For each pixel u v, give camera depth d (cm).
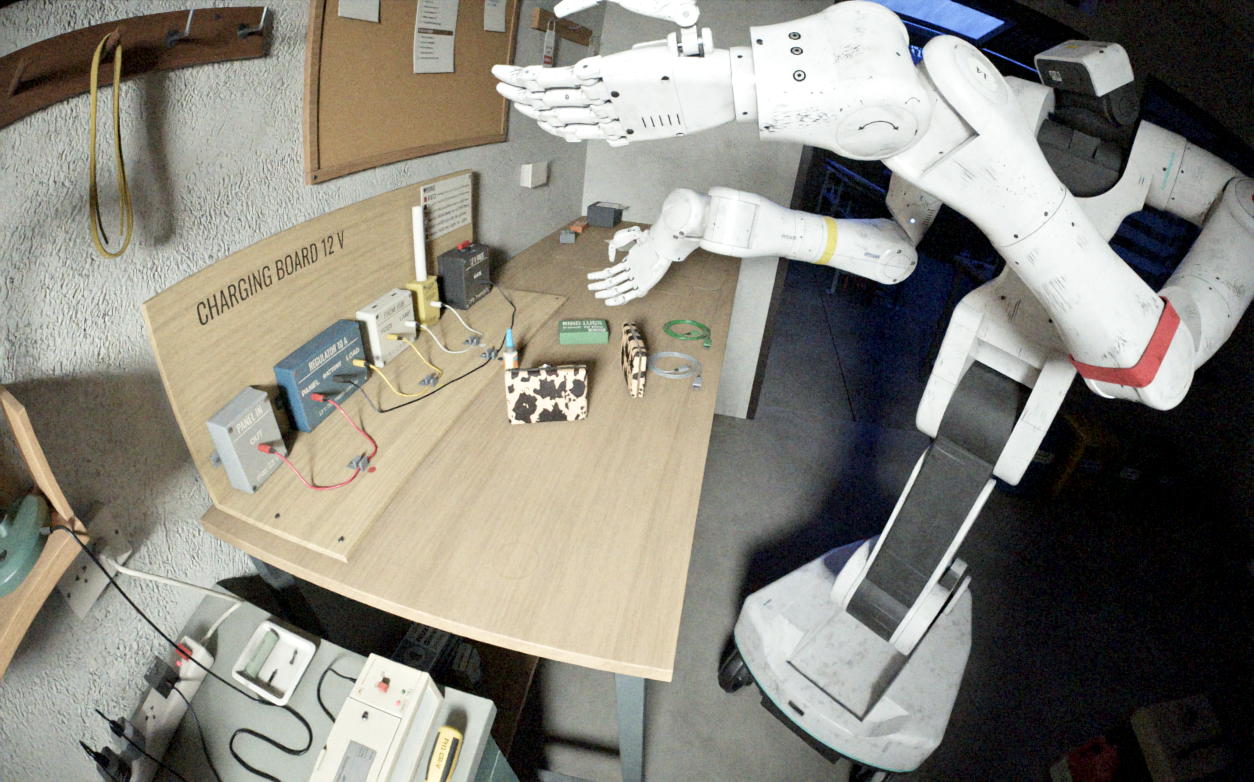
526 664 102.9
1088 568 196.6
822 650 112.3
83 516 20.3
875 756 93.4
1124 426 243.4
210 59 25.1
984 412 71.4
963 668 104.6
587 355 94.7
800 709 99.6
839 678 106.4
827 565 125.2
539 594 50.0
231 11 24.2
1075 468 222.5
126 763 16.0
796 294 421.9
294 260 51.8
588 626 48.3
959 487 77.6
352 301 67.9
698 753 112.2
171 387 33.0
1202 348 36.9
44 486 12.1
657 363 97.1
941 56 26.7
